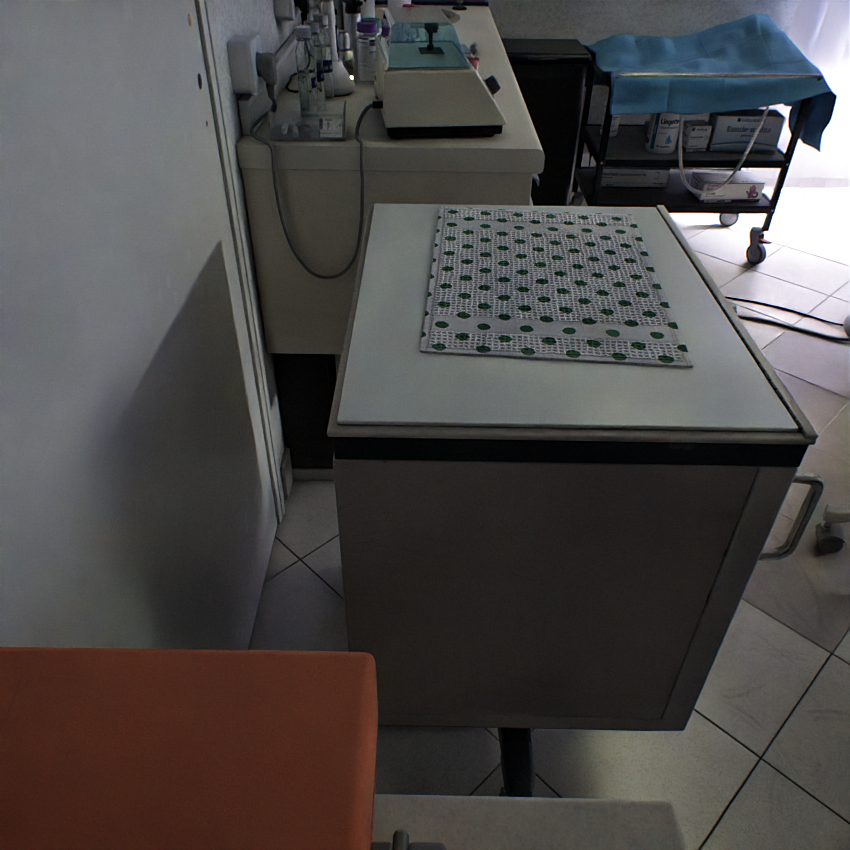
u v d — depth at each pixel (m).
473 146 1.244
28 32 0.601
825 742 1.266
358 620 0.870
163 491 0.923
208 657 0.243
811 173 3.002
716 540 0.777
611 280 0.930
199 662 0.241
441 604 0.850
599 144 2.672
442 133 1.263
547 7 2.720
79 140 0.689
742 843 1.135
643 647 0.895
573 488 0.734
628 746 1.255
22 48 0.592
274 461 1.576
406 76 1.194
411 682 0.948
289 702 0.230
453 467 0.719
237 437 1.284
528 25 2.757
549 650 0.901
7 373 0.576
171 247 0.938
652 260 0.984
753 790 1.199
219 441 1.171
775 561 1.592
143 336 0.850
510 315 0.855
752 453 0.704
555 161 2.740
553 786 1.199
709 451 0.703
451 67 1.201
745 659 1.395
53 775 0.212
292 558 1.584
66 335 0.668
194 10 1.019
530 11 2.729
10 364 0.580
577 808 0.334
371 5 1.801
